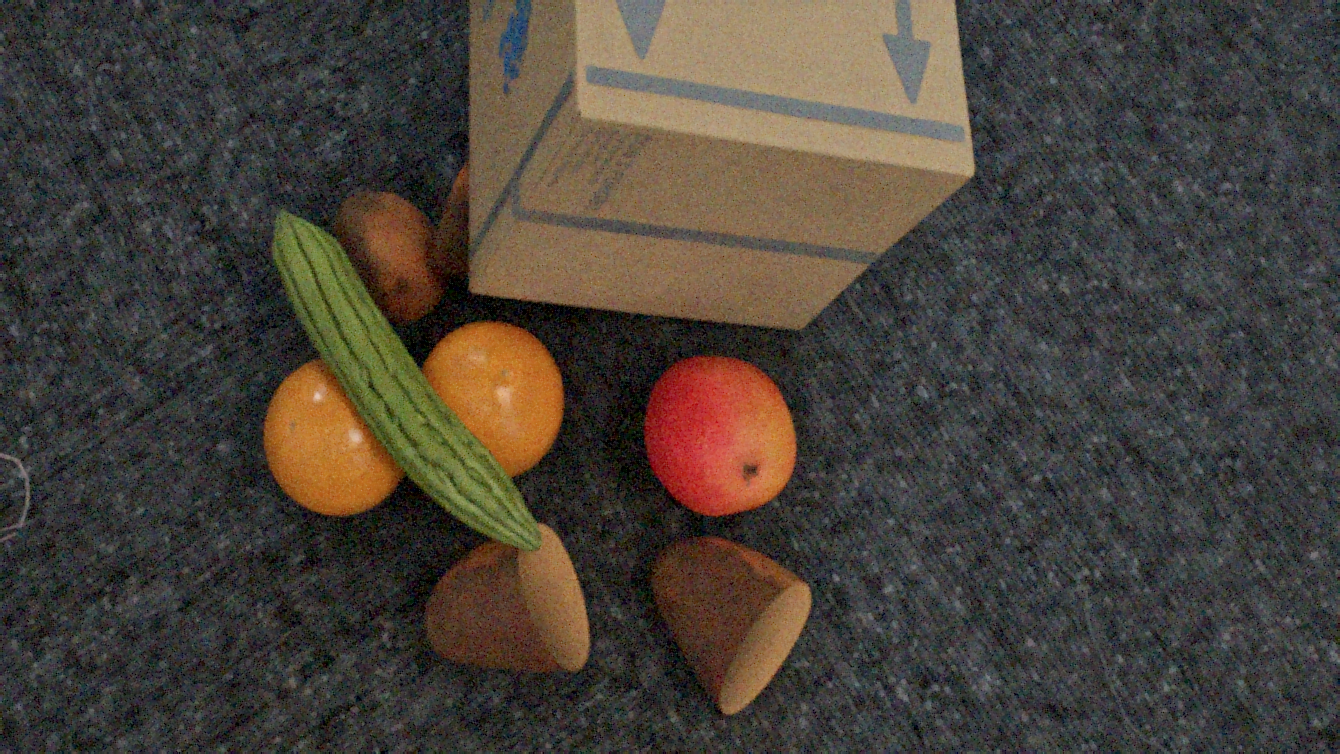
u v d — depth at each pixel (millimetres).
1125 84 892
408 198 876
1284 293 854
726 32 668
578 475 829
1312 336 846
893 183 696
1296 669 795
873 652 801
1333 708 789
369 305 766
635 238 739
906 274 860
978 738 787
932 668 798
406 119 891
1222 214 868
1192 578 809
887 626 804
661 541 819
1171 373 841
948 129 693
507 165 732
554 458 832
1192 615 804
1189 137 882
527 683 798
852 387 841
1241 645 799
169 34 909
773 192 700
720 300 810
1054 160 878
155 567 818
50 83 901
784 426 774
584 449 833
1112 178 875
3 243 872
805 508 823
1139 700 791
